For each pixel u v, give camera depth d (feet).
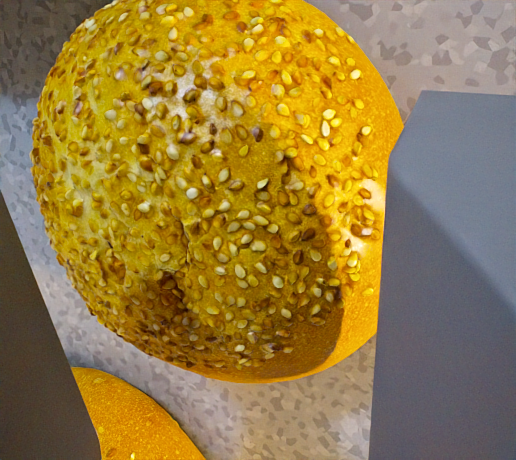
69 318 0.512
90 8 0.392
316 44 0.273
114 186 0.283
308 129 0.261
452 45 0.308
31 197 0.479
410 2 0.309
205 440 0.496
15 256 0.222
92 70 0.285
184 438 0.469
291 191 0.263
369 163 0.273
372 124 0.274
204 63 0.265
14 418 0.200
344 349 0.320
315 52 0.271
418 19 0.311
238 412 0.468
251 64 0.263
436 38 0.310
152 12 0.281
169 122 0.265
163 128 0.266
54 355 0.253
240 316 0.289
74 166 0.293
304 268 0.274
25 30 0.421
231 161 0.261
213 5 0.277
